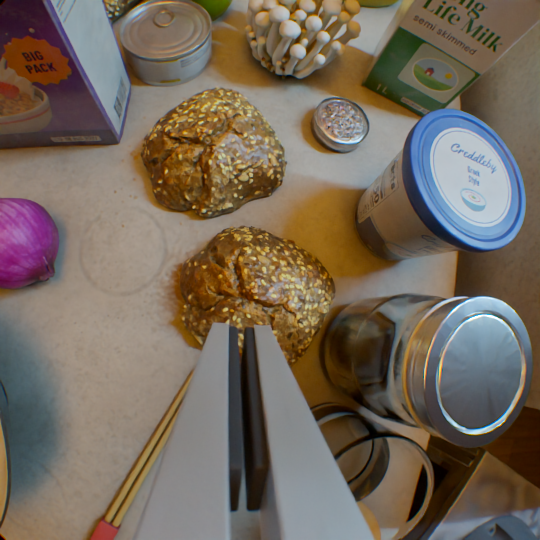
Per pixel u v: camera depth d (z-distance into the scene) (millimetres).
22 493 189
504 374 129
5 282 181
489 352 129
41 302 217
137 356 226
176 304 237
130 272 234
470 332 129
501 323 133
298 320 215
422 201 161
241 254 213
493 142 180
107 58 187
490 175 174
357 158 283
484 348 129
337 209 272
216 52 276
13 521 182
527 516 424
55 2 110
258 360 54
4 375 203
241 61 279
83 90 172
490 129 179
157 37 231
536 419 1120
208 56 261
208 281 215
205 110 221
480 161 174
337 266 264
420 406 124
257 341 59
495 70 297
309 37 225
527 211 237
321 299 225
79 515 196
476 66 220
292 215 264
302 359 248
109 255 233
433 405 120
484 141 178
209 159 220
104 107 199
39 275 196
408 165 164
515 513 421
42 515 189
